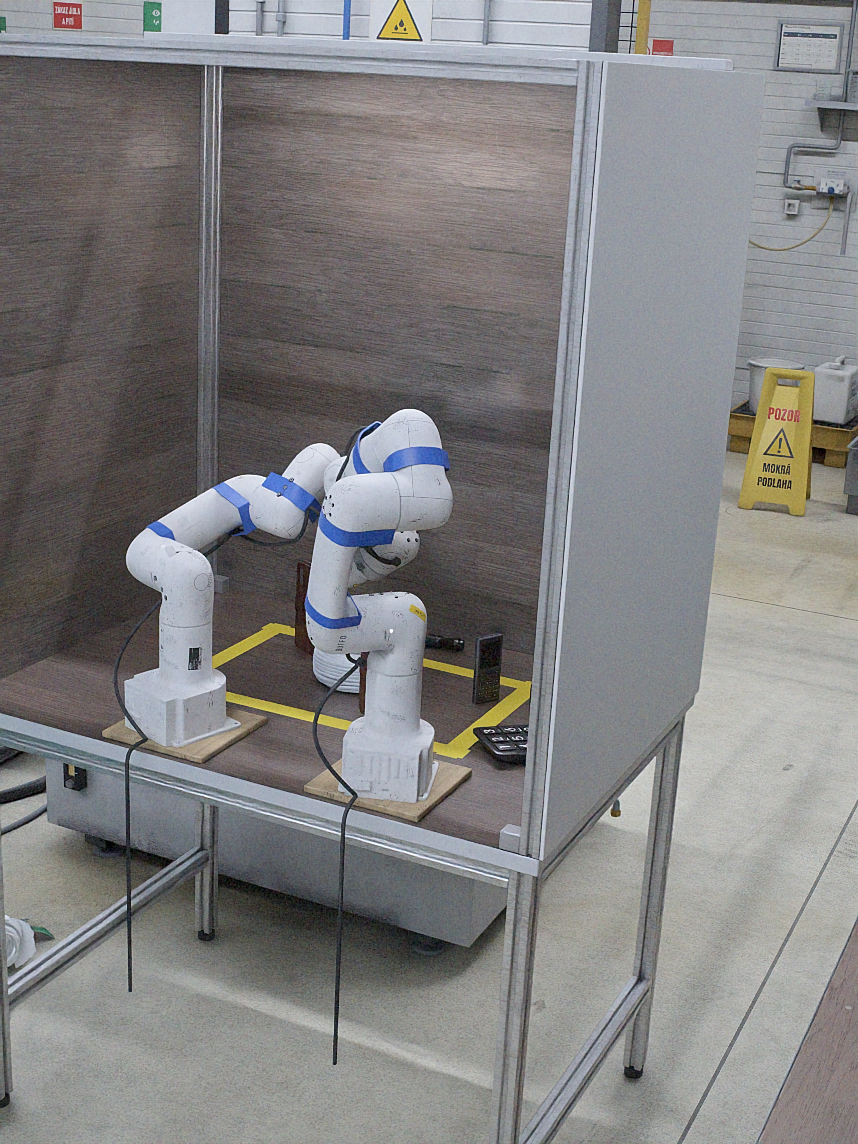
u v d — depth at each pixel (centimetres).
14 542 258.8
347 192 278.0
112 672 267.5
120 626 288.9
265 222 286.8
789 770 431.2
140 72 265.7
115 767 243.5
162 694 237.5
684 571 250.2
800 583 592.9
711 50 788.0
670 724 262.2
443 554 288.5
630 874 370.6
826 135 774.9
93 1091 282.5
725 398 253.9
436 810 224.6
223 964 324.9
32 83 242.2
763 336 814.8
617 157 188.5
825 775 429.2
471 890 318.9
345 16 476.6
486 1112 282.9
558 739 208.2
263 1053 296.4
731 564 611.5
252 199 286.8
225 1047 297.5
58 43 212.0
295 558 303.0
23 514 259.6
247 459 301.9
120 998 311.0
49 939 330.1
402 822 220.5
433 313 276.9
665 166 205.4
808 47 767.2
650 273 207.7
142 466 287.6
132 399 281.1
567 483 196.0
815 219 788.0
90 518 276.3
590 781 224.8
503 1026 223.0
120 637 283.6
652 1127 281.1
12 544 258.4
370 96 271.4
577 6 451.1
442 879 321.2
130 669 269.3
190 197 285.6
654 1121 282.7
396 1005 314.0
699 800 410.5
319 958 329.0
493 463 279.3
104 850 365.9
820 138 776.7
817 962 337.2
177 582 234.8
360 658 223.6
